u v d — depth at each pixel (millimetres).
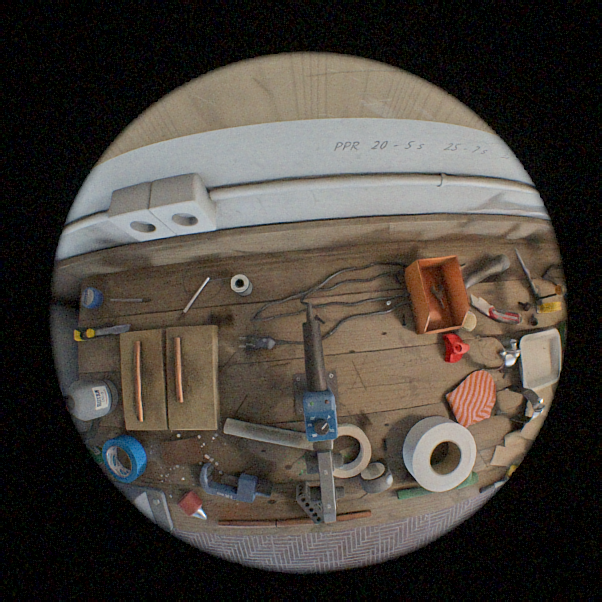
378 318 535
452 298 517
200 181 312
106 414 472
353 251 559
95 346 520
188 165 285
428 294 541
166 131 207
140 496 429
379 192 392
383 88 186
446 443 493
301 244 526
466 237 554
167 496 469
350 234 499
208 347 491
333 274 542
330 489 337
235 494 449
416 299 508
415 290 506
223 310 536
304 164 313
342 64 160
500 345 527
